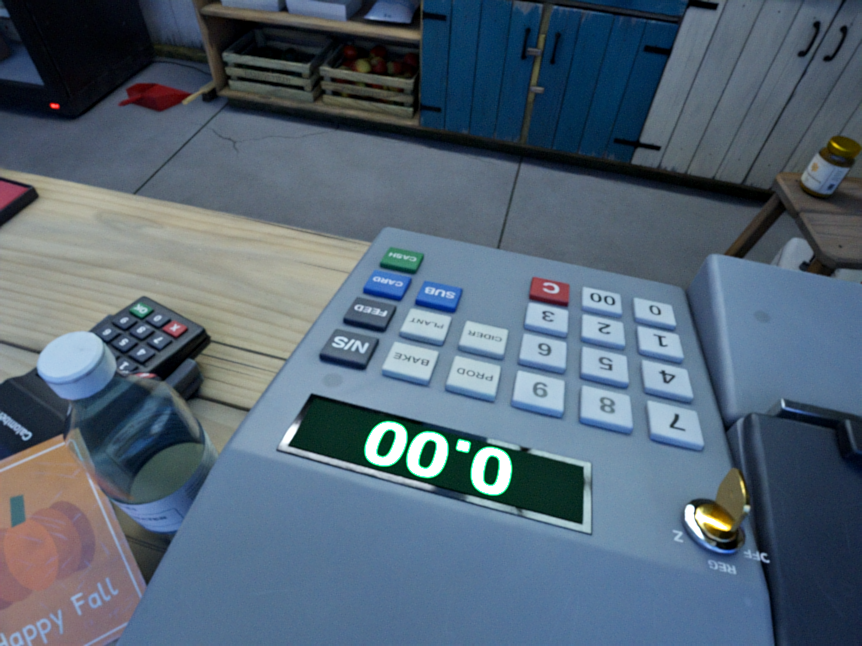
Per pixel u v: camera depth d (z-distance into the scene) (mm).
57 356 236
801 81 1754
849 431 234
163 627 182
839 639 186
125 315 454
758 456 235
